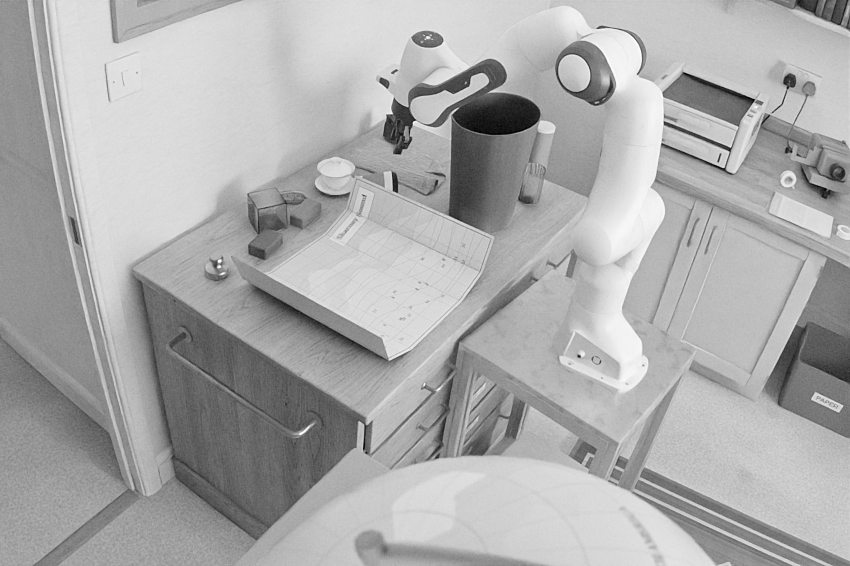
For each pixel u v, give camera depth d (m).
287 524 0.662
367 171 2.145
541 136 2.585
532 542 0.247
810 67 2.565
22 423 2.321
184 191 1.803
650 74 2.973
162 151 1.685
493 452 2.258
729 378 2.660
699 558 0.276
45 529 2.035
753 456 2.503
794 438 2.580
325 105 2.125
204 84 1.702
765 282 2.406
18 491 2.119
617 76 1.328
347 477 0.708
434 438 1.889
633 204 1.422
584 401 1.599
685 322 2.662
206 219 1.915
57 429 2.323
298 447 1.701
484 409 2.166
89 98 1.445
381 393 1.505
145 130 1.613
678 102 2.442
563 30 1.372
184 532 2.098
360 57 2.161
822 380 2.529
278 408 1.667
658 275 2.646
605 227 1.423
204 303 1.658
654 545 0.262
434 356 1.613
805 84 2.574
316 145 2.174
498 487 0.277
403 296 1.737
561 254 2.145
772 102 2.723
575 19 1.377
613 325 1.623
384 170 2.132
